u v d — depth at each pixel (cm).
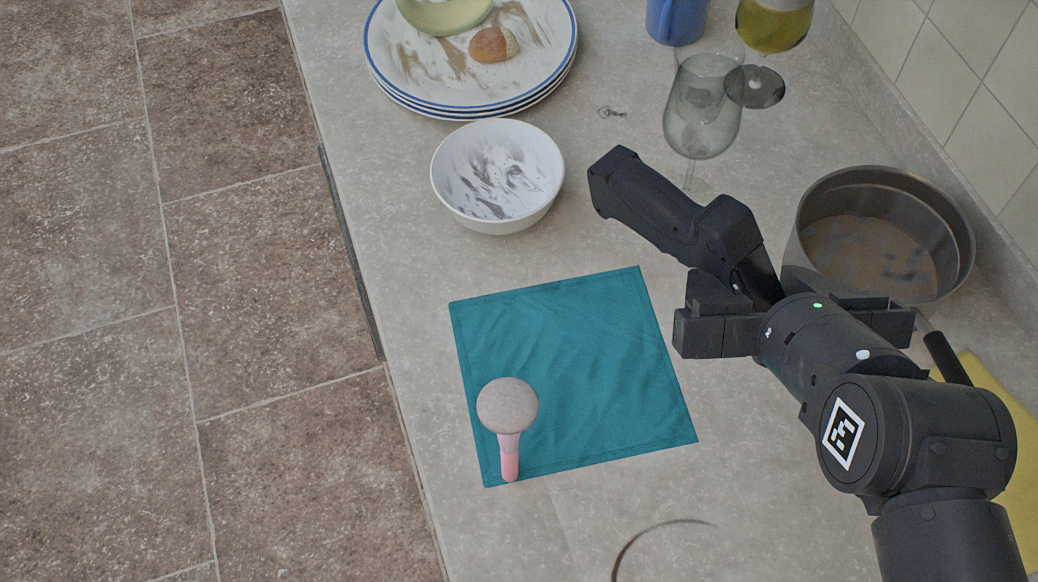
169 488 176.1
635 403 85.9
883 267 93.2
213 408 185.0
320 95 107.7
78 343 193.4
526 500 81.1
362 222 97.7
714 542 79.0
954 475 38.7
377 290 93.1
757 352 53.8
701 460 82.9
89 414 184.6
